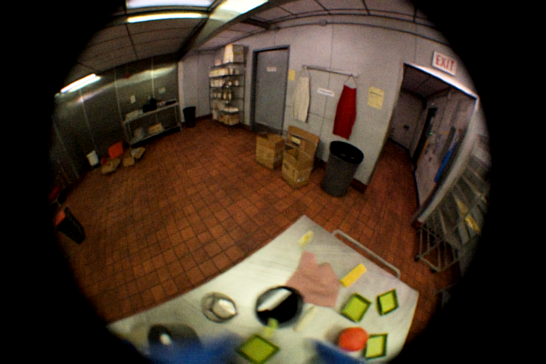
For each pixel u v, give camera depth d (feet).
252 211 5.607
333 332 0.630
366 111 5.127
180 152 9.037
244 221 5.194
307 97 6.906
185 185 6.456
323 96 6.460
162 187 6.142
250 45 8.037
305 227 1.760
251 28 6.115
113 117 7.290
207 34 4.513
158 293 2.316
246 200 6.054
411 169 9.514
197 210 5.357
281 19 5.128
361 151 5.701
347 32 3.628
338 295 0.970
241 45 8.016
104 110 6.168
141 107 9.311
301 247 1.524
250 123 11.727
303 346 0.551
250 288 1.100
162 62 8.366
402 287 0.800
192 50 6.758
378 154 5.426
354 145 6.292
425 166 6.243
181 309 0.750
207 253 3.955
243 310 0.888
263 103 10.287
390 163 9.872
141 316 0.494
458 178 2.053
